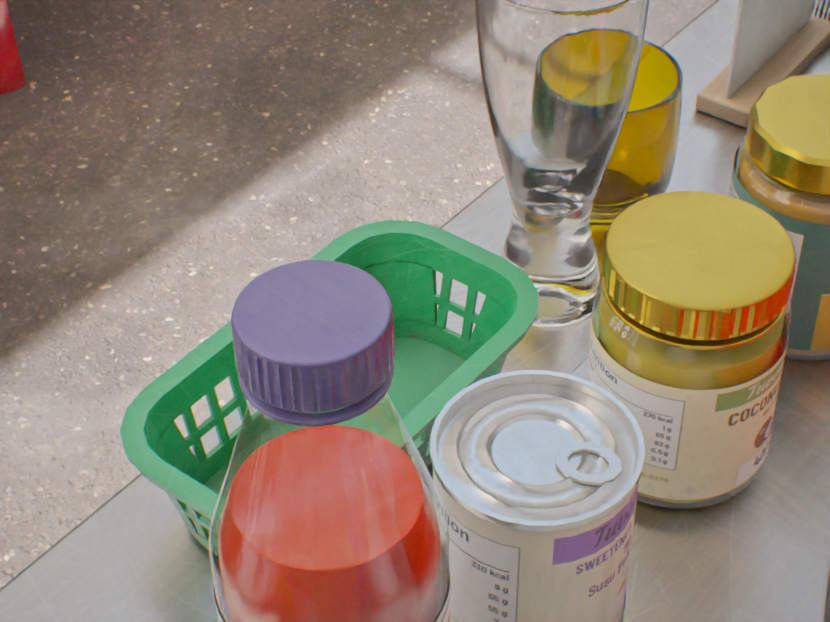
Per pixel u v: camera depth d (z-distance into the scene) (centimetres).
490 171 225.1
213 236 214.7
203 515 70.1
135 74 244.4
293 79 243.1
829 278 68.7
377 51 248.8
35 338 199.8
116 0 260.9
